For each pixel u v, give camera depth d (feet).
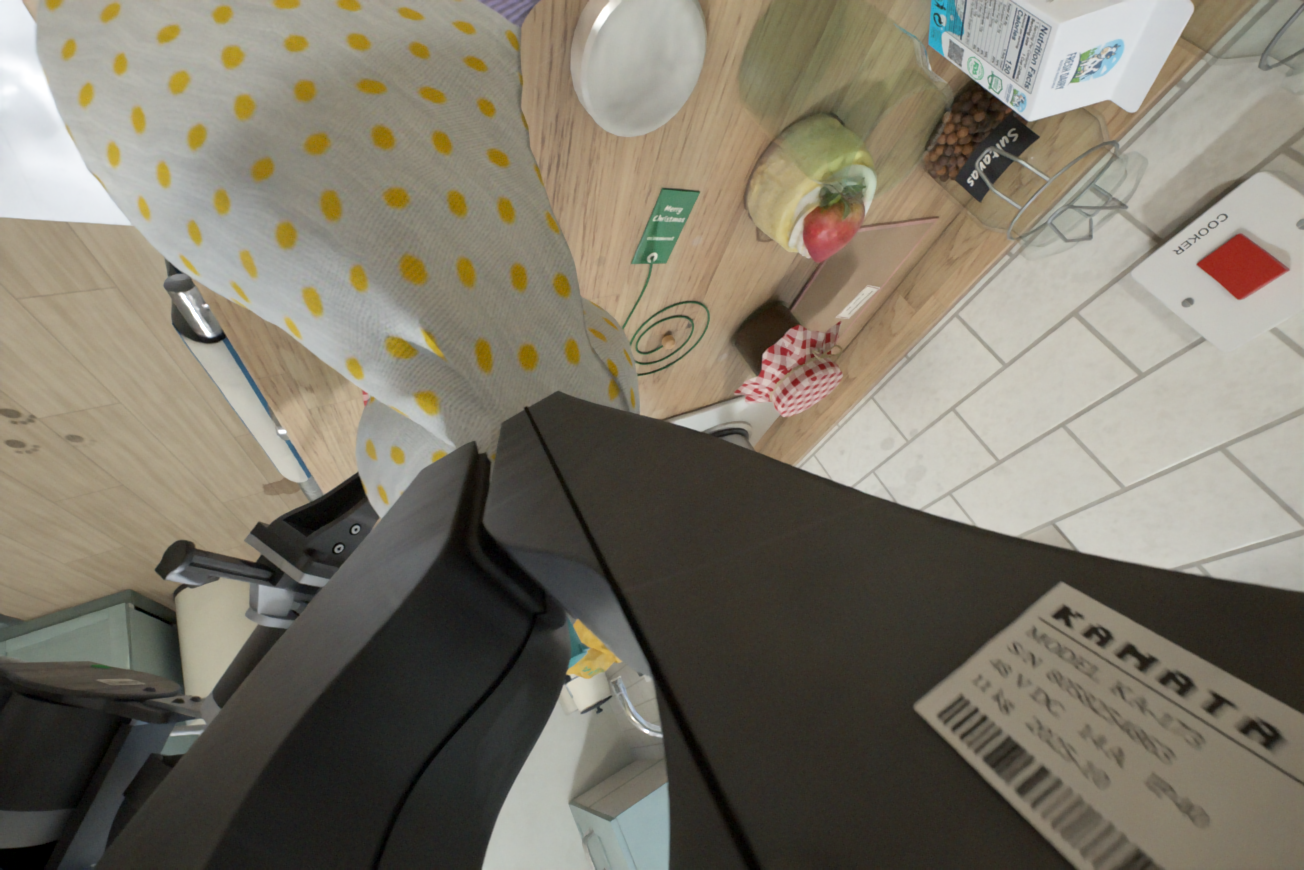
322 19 0.260
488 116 0.272
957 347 1.841
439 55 0.275
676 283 1.274
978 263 1.656
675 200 1.040
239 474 5.447
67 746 0.772
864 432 2.303
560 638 0.186
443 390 0.217
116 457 4.548
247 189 0.232
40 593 5.522
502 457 0.179
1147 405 1.434
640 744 7.101
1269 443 1.256
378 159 0.230
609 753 7.614
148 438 4.541
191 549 0.652
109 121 0.261
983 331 1.751
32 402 3.805
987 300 1.713
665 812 4.714
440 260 0.223
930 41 1.003
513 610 0.168
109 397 4.055
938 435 1.999
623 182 0.949
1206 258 1.174
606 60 0.715
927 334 1.924
